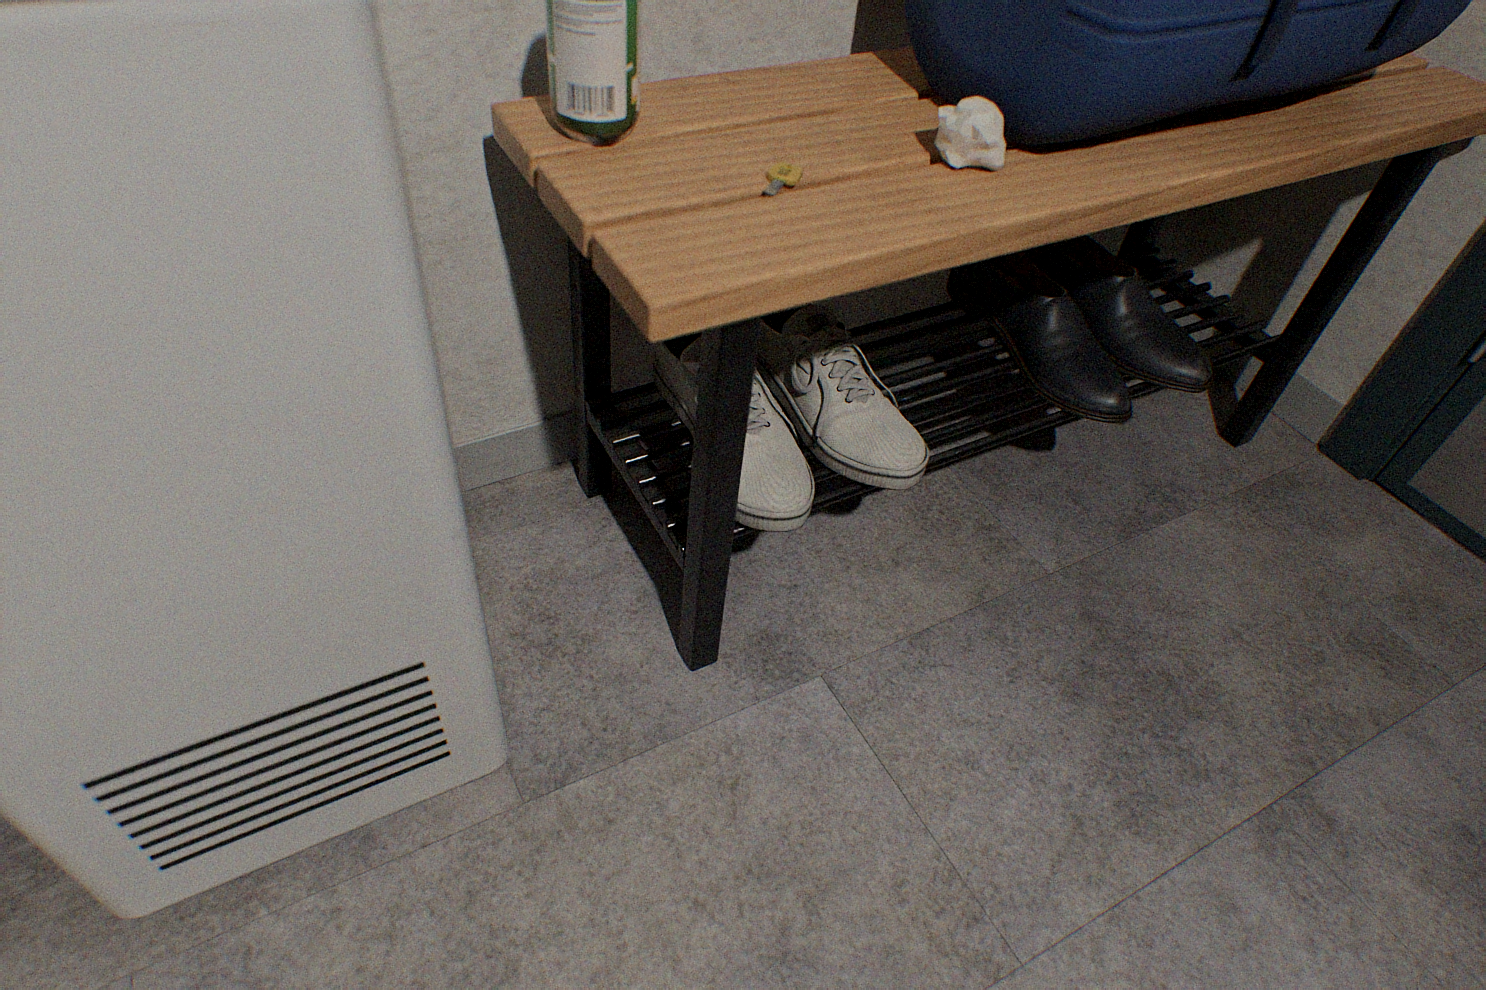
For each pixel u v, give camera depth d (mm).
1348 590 1043
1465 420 1057
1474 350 1019
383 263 424
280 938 701
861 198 649
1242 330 1121
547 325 943
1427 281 1050
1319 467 1189
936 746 863
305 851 748
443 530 560
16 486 410
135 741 553
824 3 846
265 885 727
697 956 718
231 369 423
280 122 362
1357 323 1131
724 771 828
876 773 839
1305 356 1104
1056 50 644
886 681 909
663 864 766
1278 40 668
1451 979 753
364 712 642
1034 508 1093
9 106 318
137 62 327
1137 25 604
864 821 806
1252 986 735
